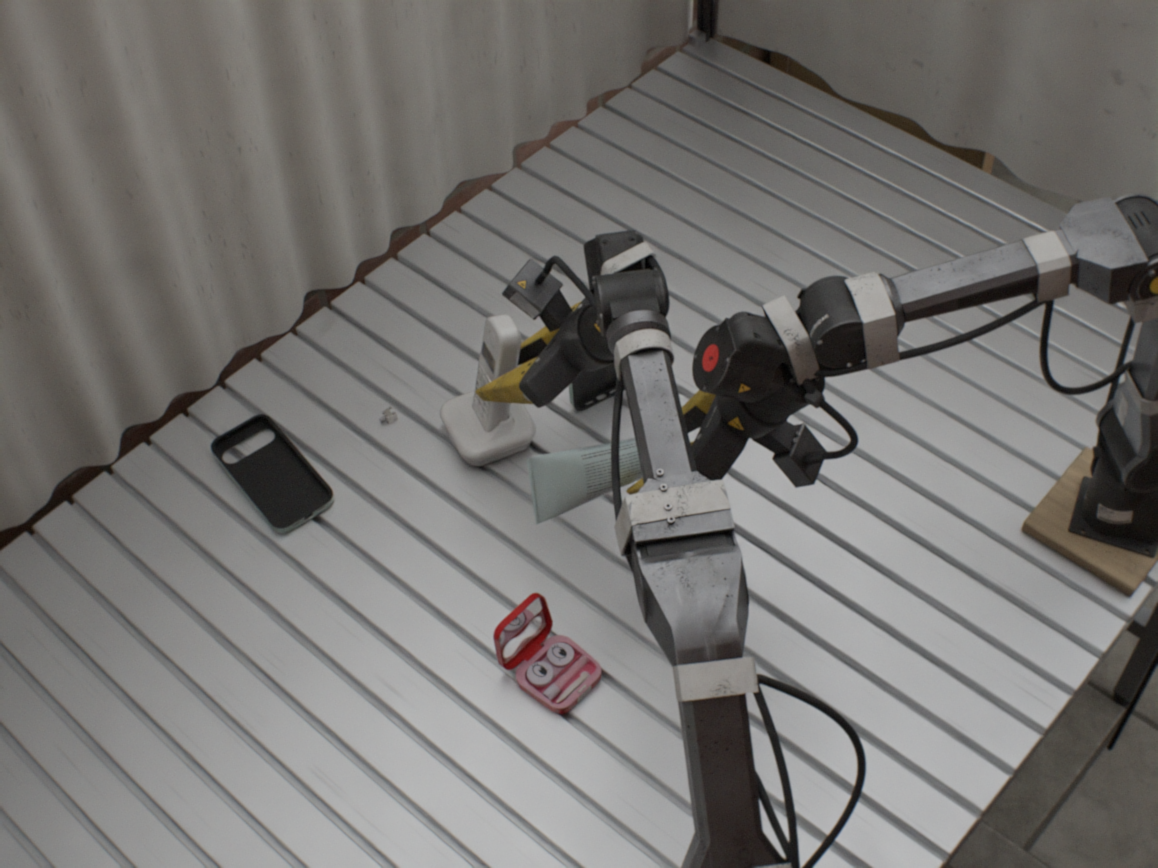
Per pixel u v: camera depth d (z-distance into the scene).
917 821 1.339
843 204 1.887
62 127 1.380
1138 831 2.192
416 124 1.777
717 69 2.092
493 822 1.354
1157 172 1.754
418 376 1.718
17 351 1.489
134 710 1.454
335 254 1.777
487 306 1.788
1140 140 1.755
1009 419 1.647
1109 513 1.488
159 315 1.617
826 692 1.432
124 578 1.545
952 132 1.942
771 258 1.826
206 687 1.456
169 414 2.247
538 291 1.438
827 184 1.914
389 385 1.710
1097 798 2.233
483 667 1.463
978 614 1.483
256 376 1.727
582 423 1.666
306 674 1.463
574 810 1.360
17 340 1.481
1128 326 1.445
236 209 1.614
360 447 1.652
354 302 1.800
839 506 1.577
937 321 1.754
